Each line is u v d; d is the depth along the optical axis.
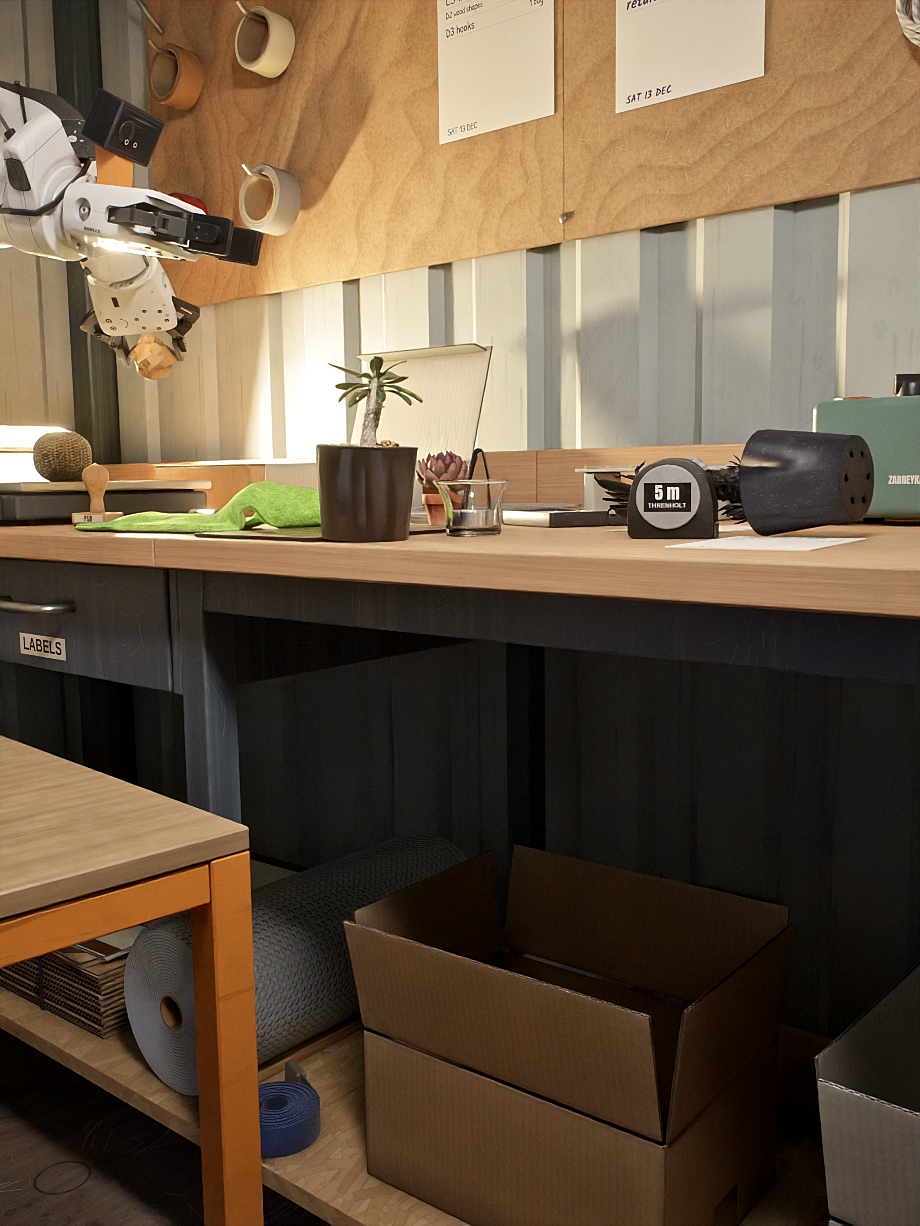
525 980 1.006
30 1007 1.591
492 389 1.700
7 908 0.634
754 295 1.419
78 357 2.314
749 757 1.488
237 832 0.738
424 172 1.726
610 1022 0.957
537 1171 1.053
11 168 1.027
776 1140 1.170
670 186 1.464
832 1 1.309
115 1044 1.482
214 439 2.153
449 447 1.612
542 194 1.592
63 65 2.245
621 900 1.278
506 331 1.672
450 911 1.296
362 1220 1.123
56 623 1.295
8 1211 1.477
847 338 1.350
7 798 0.819
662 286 1.519
